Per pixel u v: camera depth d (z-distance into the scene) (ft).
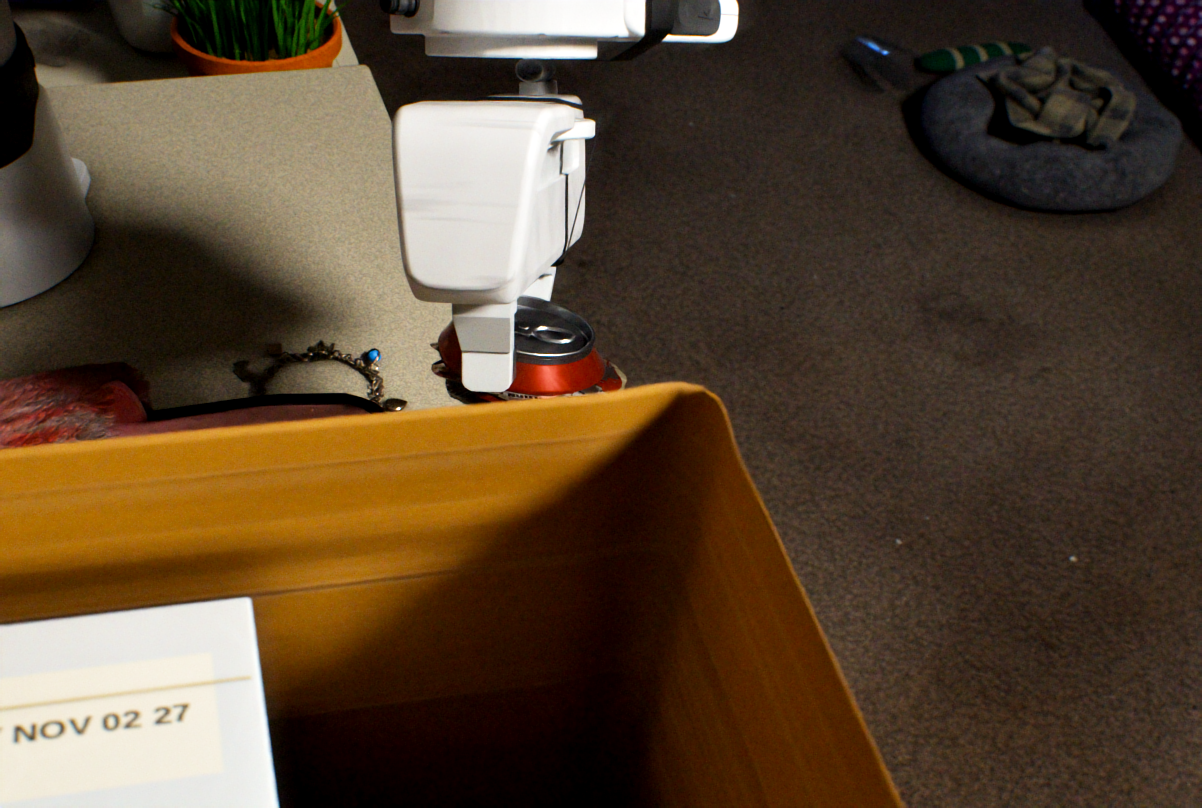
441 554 1.215
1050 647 5.946
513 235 1.651
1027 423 6.896
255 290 2.748
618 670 1.430
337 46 3.536
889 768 5.479
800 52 9.207
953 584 6.149
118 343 2.617
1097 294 7.645
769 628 1.046
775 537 1.009
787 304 7.402
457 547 1.212
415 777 1.509
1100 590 6.184
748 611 1.086
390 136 3.144
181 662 1.081
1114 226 8.096
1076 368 7.207
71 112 3.122
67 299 2.692
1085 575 6.238
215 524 1.124
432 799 1.555
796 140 8.485
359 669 1.326
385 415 1.067
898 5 9.739
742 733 1.139
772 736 1.070
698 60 9.048
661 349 7.087
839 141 8.510
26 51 2.490
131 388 2.368
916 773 5.472
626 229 7.756
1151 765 5.572
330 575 1.206
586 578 1.287
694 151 8.328
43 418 2.133
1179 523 6.499
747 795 1.147
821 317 7.348
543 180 1.896
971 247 7.861
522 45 1.811
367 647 1.301
